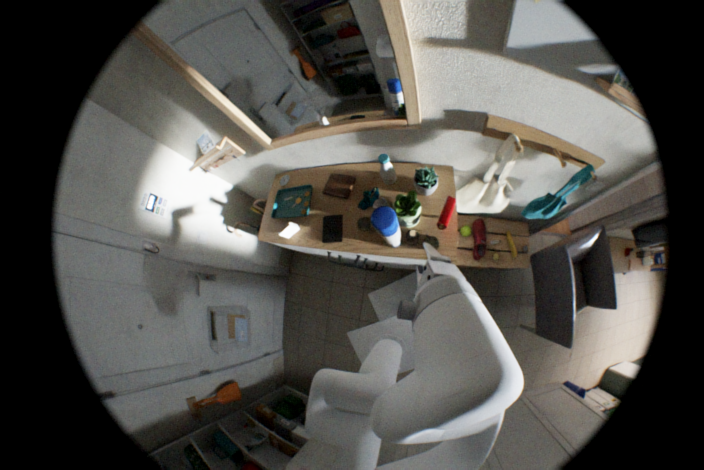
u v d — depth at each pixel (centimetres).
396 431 6.5
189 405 31.8
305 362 146.6
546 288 64.5
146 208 37.6
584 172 19.6
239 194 109.9
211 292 86.2
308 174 74.4
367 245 59.3
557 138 20.7
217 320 86.9
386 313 138.6
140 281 33.4
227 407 61.7
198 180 72.5
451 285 14.5
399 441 6.2
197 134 42.9
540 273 73.0
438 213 54.9
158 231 47.7
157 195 43.7
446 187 55.9
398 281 142.5
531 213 58.2
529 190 53.6
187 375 44.4
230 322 98.0
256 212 129.8
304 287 166.5
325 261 166.5
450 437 5.6
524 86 15.4
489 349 6.6
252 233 127.4
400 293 139.7
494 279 118.4
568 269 44.4
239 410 68.2
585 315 56.5
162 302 45.9
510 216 86.5
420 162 62.5
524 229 81.8
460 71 21.1
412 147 54.8
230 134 49.0
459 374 6.1
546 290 64.3
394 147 56.8
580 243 42.0
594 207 49.9
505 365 5.0
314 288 163.3
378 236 58.9
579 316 61.4
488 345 6.9
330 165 74.3
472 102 28.6
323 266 165.9
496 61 13.9
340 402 21.3
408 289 138.6
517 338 93.5
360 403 20.5
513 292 108.4
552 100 13.1
